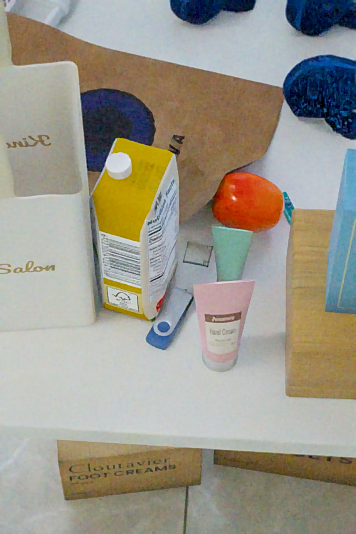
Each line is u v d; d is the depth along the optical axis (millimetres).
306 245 1245
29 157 1300
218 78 1457
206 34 1492
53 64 1189
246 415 1257
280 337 1299
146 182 1159
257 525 1991
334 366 1209
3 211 1131
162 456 1915
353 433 1248
